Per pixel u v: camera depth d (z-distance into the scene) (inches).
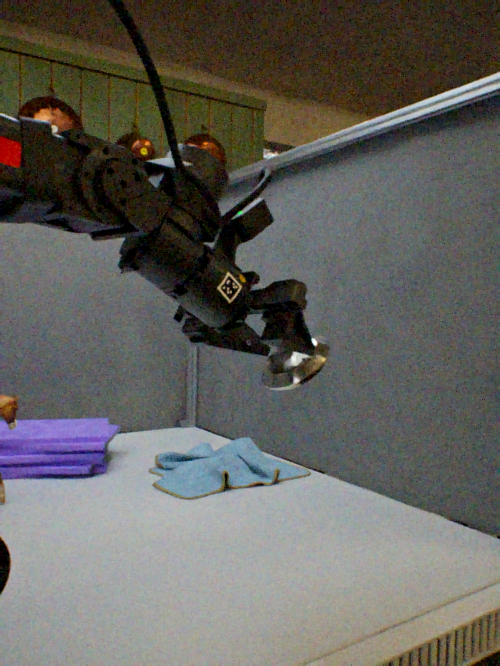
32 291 46.89
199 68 200.91
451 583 23.54
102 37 179.45
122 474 38.35
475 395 29.86
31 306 46.88
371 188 35.91
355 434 36.95
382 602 21.87
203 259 19.31
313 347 22.20
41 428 40.62
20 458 36.79
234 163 80.61
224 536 28.04
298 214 42.08
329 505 32.89
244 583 23.20
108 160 16.36
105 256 50.15
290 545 27.10
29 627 19.70
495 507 28.90
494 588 23.42
